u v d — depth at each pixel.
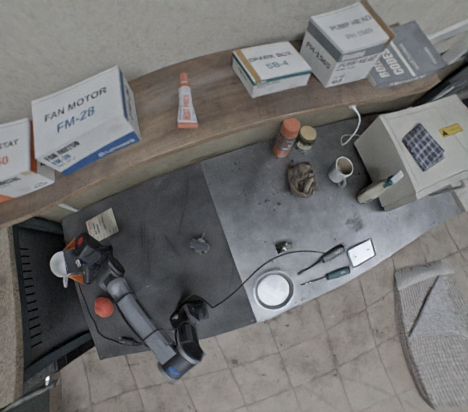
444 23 0.555
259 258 0.876
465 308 1.535
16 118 0.378
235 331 1.619
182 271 0.864
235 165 0.951
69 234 0.886
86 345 0.822
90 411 1.450
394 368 1.520
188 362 0.406
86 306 0.815
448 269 1.599
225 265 0.871
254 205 0.917
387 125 0.716
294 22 0.402
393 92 0.425
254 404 1.471
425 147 0.689
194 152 0.884
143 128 0.395
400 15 0.466
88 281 0.593
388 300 1.646
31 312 0.661
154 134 0.392
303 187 0.903
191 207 0.915
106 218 0.902
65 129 0.299
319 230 0.898
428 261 1.711
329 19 0.329
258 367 1.549
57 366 0.668
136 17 0.299
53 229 0.865
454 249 1.734
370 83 0.427
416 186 0.667
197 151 0.886
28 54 0.295
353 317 1.626
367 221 0.905
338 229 0.899
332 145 0.975
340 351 1.563
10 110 0.361
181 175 0.941
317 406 1.462
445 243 1.747
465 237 1.759
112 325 0.808
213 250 0.882
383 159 0.796
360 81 0.428
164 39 0.360
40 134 0.298
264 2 0.342
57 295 0.799
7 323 0.560
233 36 0.408
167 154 0.394
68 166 0.352
